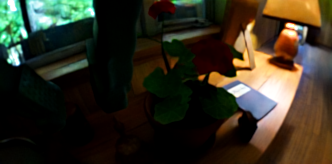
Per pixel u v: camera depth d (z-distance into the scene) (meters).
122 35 0.053
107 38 0.050
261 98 0.404
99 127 0.363
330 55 2.133
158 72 0.207
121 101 0.075
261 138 0.282
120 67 0.067
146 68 0.540
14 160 0.116
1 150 0.122
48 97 0.064
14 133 0.293
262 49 1.031
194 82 0.254
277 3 0.446
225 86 0.487
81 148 0.293
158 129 0.211
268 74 0.554
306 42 3.120
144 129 0.355
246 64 0.659
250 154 0.251
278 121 0.317
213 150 0.280
